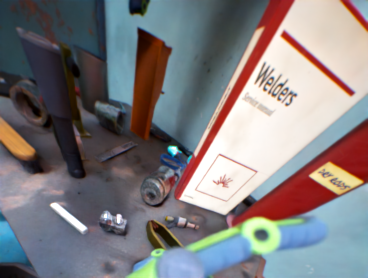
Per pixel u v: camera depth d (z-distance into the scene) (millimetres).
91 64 322
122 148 323
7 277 554
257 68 128
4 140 165
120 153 319
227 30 329
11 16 411
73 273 136
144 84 330
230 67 355
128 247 176
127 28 485
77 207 185
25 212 156
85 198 200
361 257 358
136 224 204
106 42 570
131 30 479
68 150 180
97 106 331
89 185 219
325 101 142
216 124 167
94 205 198
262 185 433
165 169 225
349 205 329
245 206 392
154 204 230
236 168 214
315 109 148
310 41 113
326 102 143
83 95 372
